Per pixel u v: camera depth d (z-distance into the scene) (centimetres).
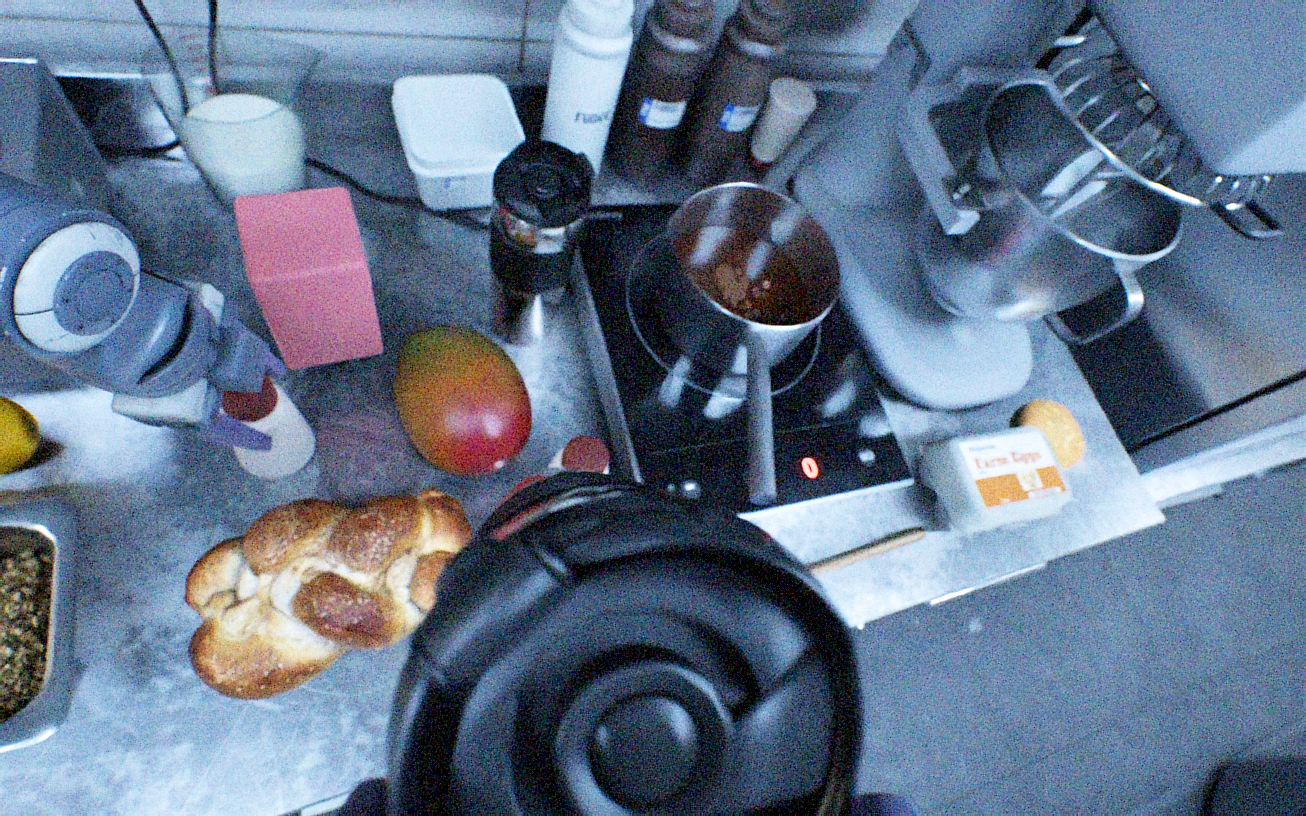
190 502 56.1
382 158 75.9
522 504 14.9
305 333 53.5
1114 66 56.8
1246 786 165.8
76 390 57.3
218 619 49.4
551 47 79.0
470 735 10.3
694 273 69.2
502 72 80.1
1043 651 178.2
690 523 10.2
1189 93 48.5
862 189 85.4
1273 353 81.8
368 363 65.4
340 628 49.4
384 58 74.0
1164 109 51.1
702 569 11.2
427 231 73.5
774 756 11.8
